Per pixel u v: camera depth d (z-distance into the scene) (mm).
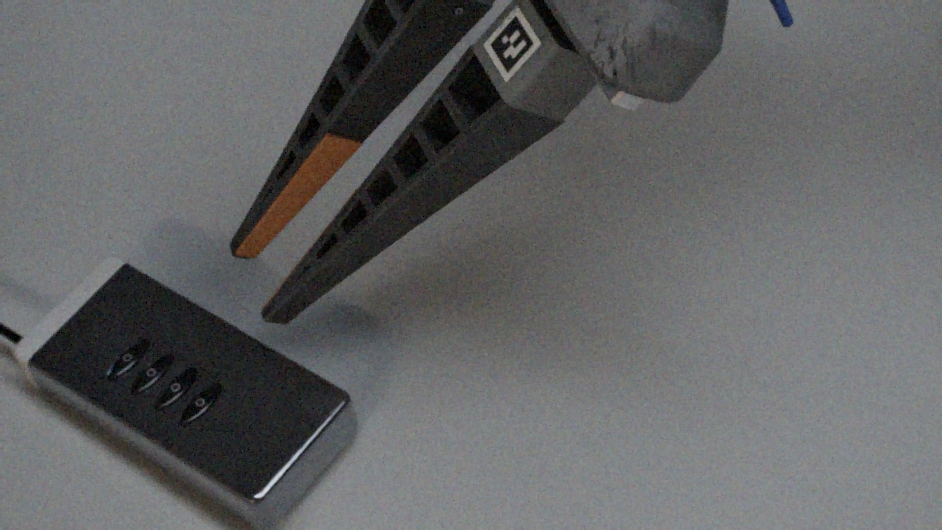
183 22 724
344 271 578
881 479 601
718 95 690
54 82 711
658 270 649
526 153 680
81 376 614
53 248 668
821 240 653
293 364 609
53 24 727
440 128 554
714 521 596
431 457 614
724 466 606
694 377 625
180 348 617
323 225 668
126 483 614
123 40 721
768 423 614
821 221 657
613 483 605
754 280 645
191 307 626
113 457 620
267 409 600
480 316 643
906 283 641
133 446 612
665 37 495
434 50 570
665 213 662
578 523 598
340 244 567
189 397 605
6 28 728
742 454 608
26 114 703
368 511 604
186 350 616
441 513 602
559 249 656
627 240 657
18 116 703
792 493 600
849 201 661
